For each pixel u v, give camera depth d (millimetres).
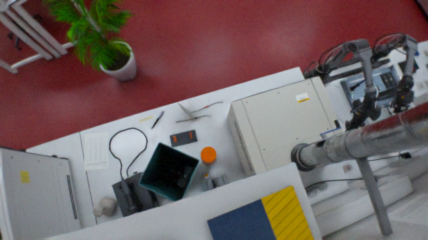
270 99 984
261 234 456
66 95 2218
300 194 498
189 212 486
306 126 956
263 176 507
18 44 2375
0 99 2202
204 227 479
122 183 989
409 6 2619
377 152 468
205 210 488
